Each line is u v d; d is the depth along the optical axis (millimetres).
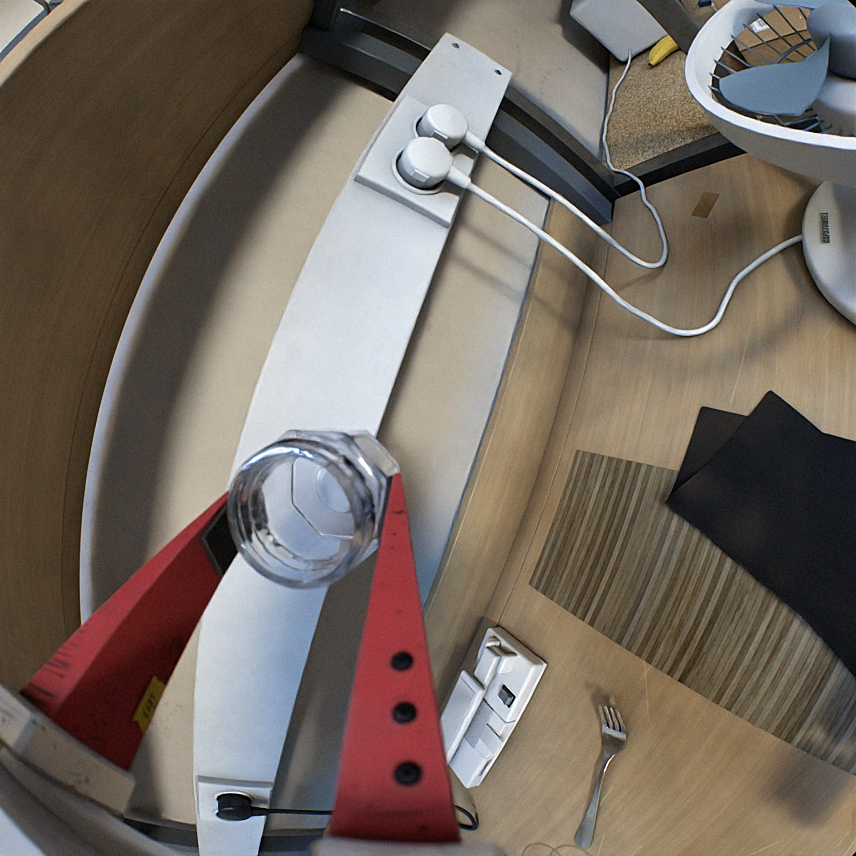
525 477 414
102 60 57
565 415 410
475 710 298
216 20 102
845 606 94
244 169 273
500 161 233
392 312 242
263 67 207
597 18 320
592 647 273
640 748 181
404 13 296
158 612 66
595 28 347
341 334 229
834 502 128
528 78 397
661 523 260
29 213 77
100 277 168
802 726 83
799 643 118
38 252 96
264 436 216
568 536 350
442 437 401
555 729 260
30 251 90
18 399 117
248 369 308
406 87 219
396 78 277
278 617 231
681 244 298
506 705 301
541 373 407
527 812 223
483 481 389
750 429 205
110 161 116
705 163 282
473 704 299
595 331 399
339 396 234
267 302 307
